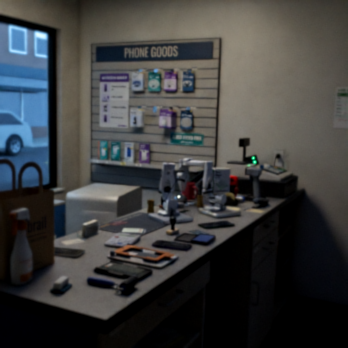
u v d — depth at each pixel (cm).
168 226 213.2
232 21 348.6
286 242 345.9
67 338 125.0
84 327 120.1
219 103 360.4
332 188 328.9
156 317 148.4
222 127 361.4
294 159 338.8
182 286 164.7
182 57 367.0
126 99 395.7
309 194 336.6
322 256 337.2
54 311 124.3
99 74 405.8
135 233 198.2
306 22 324.7
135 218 225.7
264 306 274.9
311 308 344.7
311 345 294.8
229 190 280.2
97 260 162.4
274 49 336.7
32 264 142.7
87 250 173.6
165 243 182.0
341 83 318.6
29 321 130.8
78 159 426.9
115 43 395.0
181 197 266.6
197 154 371.5
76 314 120.9
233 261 246.4
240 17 345.5
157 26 377.4
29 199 145.7
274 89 339.9
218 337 247.6
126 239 183.4
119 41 395.2
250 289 244.4
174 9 369.0
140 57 384.1
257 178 279.4
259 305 264.2
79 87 419.2
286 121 338.4
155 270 153.9
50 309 124.9
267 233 266.4
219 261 250.1
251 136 351.6
